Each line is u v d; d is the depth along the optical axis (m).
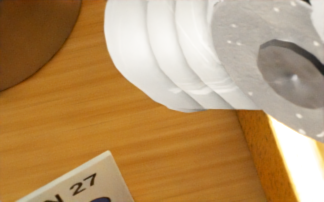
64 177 0.243
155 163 0.306
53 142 0.313
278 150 0.230
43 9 0.311
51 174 0.308
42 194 0.243
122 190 0.265
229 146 0.306
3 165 0.311
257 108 0.073
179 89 0.078
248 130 0.285
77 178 0.246
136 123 0.313
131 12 0.077
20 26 0.305
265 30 0.061
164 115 0.313
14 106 0.320
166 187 0.302
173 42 0.072
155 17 0.074
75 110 0.317
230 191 0.299
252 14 0.060
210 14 0.068
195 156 0.306
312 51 0.059
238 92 0.071
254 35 0.062
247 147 0.305
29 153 0.312
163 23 0.073
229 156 0.305
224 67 0.068
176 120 0.312
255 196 0.298
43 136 0.314
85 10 0.333
